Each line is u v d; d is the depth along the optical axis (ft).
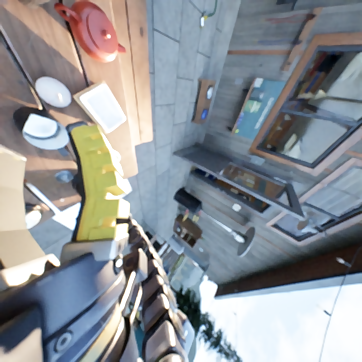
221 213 11.444
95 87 1.050
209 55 5.799
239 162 8.017
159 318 0.640
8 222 0.191
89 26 0.769
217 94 6.998
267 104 5.725
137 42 2.050
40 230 3.478
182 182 11.396
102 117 1.239
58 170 1.215
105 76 1.159
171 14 3.547
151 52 3.603
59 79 0.941
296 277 8.190
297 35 4.445
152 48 3.572
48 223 3.562
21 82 0.814
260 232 9.611
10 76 0.773
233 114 6.955
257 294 11.442
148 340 0.563
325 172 5.661
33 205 1.177
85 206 0.190
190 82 5.623
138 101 2.569
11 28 0.705
